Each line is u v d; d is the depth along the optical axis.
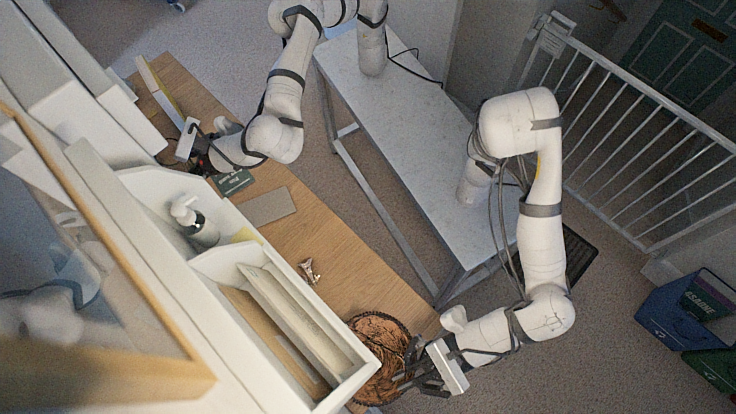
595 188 2.305
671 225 2.325
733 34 2.982
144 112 1.302
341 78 1.493
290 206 1.158
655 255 1.848
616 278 1.915
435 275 1.947
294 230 1.136
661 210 2.657
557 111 0.586
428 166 1.347
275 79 0.806
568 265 1.937
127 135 0.603
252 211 1.155
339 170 2.173
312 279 1.074
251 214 1.152
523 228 0.660
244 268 0.641
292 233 1.133
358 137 2.247
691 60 3.326
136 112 0.602
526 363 1.787
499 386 1.755
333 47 1.550
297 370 0.601
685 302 1.755
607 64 1.401
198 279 0.424
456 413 1.720
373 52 1.386
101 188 0.467
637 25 3.457
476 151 0.864
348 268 1.091
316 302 0.721
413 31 1.807
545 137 0.595
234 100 2.366
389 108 1.437
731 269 1.534
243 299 0.669
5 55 0.511
